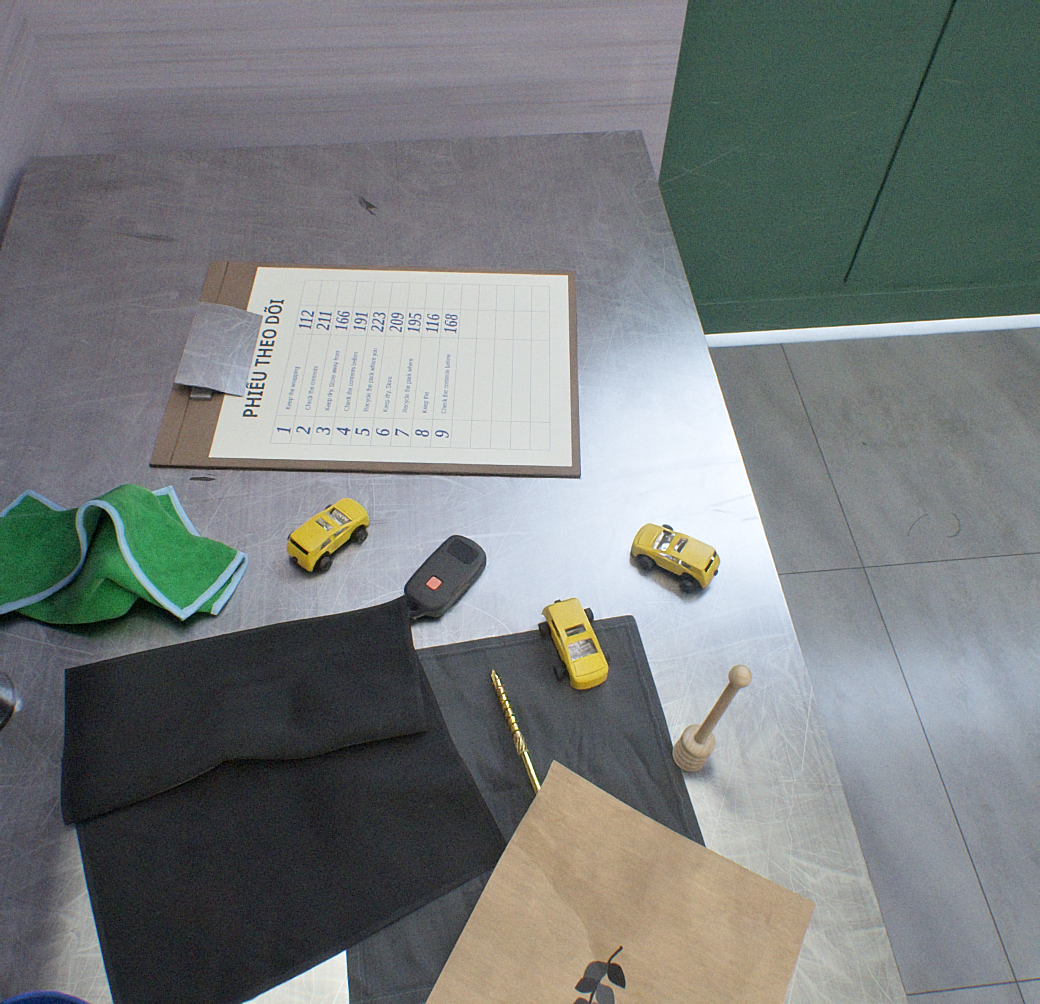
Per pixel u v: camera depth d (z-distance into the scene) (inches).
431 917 20.76
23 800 22.06
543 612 24.67
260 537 26.40
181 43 40.30
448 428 28.64
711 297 67.96
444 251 33.48
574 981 20.05
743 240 64.00
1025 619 57.80
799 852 21.77
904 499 62.84
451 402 29.24
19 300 31.60
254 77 41.85
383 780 22.11
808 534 61.06
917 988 45.89
